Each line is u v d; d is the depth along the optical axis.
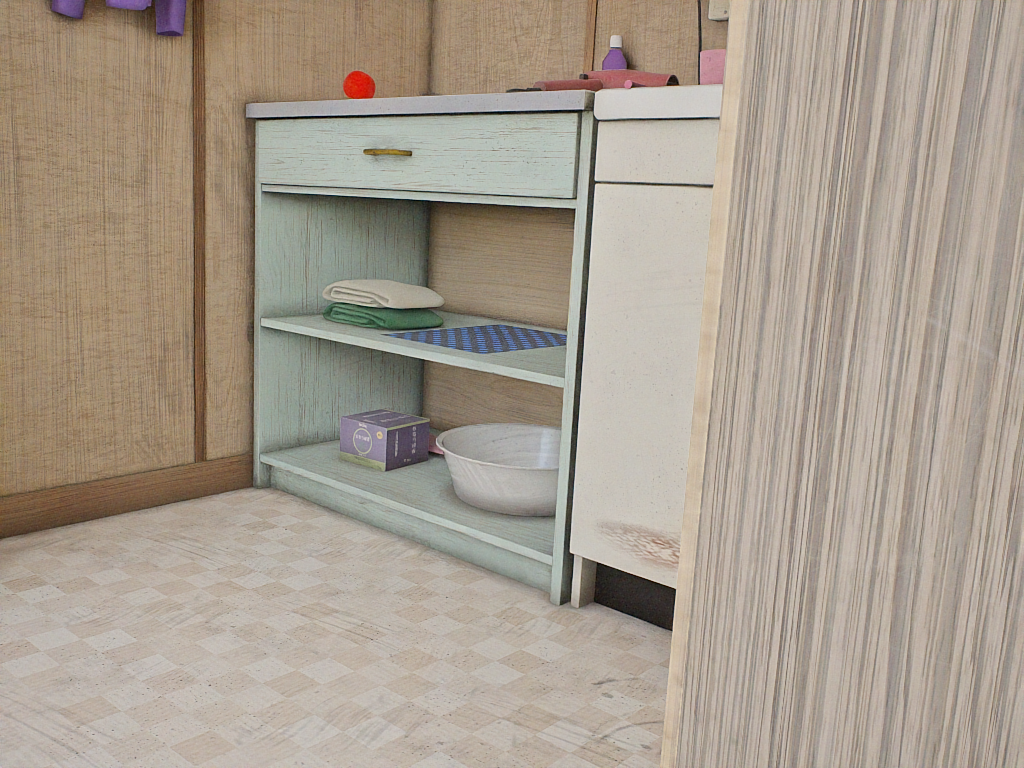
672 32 1.828
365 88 1.832
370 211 2.148
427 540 1.759
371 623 1.430
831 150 0.187
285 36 1.946
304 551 1.703
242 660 1.296
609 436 1.429
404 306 1.895
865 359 0.187
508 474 1.677
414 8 2.183
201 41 1.810
